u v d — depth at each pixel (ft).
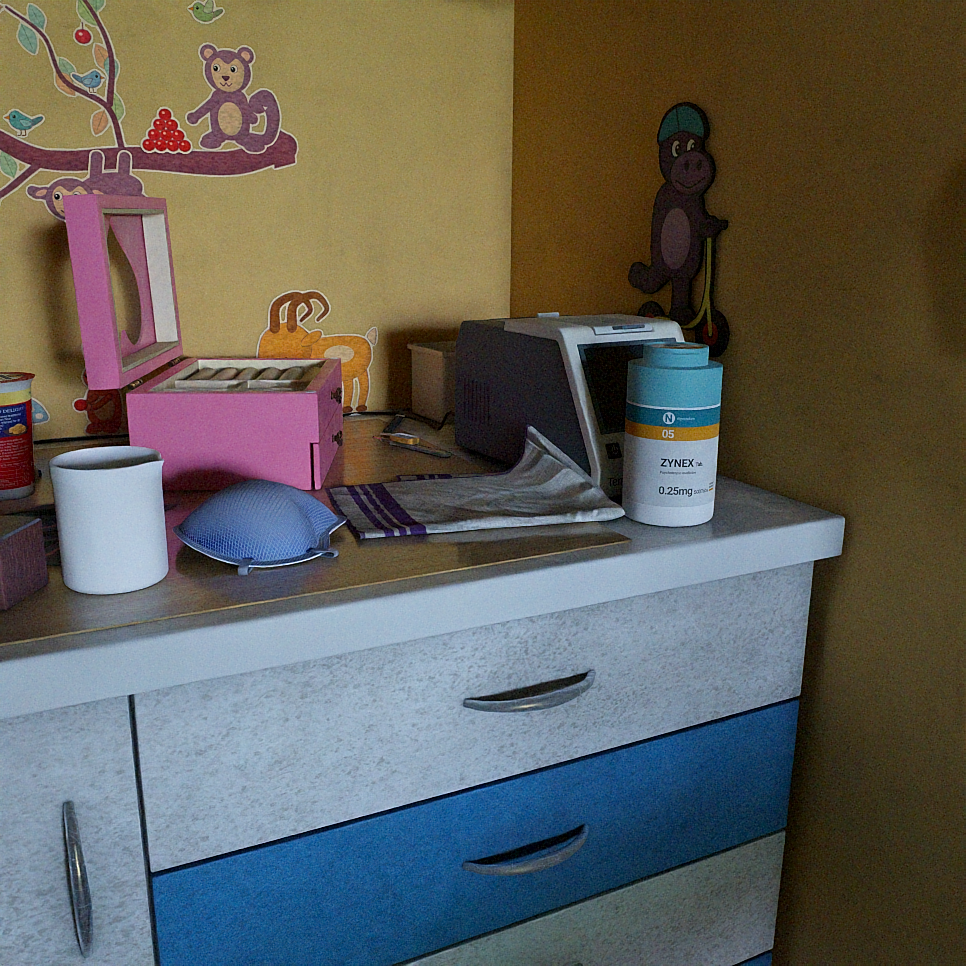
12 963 2.138
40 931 2.151
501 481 3.197
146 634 2.064
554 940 2.867
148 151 3.726
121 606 2.195
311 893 2.448
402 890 2.574
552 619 2.591
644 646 2.759
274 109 3.904
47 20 3.480
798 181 2.953
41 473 3.251
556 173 4.116
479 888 2.691
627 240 3.737
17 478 2.993
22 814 2.074
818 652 3.098
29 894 2.120
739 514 2.933
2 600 2.148
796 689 3.091
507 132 4.382
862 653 2.938
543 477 3.142
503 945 2.781
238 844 2.324
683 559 2.662
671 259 3.489
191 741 2.210
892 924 2.942
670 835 2.985
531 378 3.225
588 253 3.975
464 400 3.601
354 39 3.985
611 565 2.554
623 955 3.016
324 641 2.230
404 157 4.195
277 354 4.136
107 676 2.023
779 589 2.951
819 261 2.917
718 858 3.110
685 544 2.663
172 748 2.193
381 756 2.448
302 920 2.455
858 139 2.740
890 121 2.639
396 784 2.488
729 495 3.133
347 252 4.179
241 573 2.379
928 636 2.720
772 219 3.065
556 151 4.097
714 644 2.881
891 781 2.890
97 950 2.223
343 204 4.123
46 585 2.314
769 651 2.994
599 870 2.883
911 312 2.652
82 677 2.000
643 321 3.274
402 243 4.280
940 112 2.502
